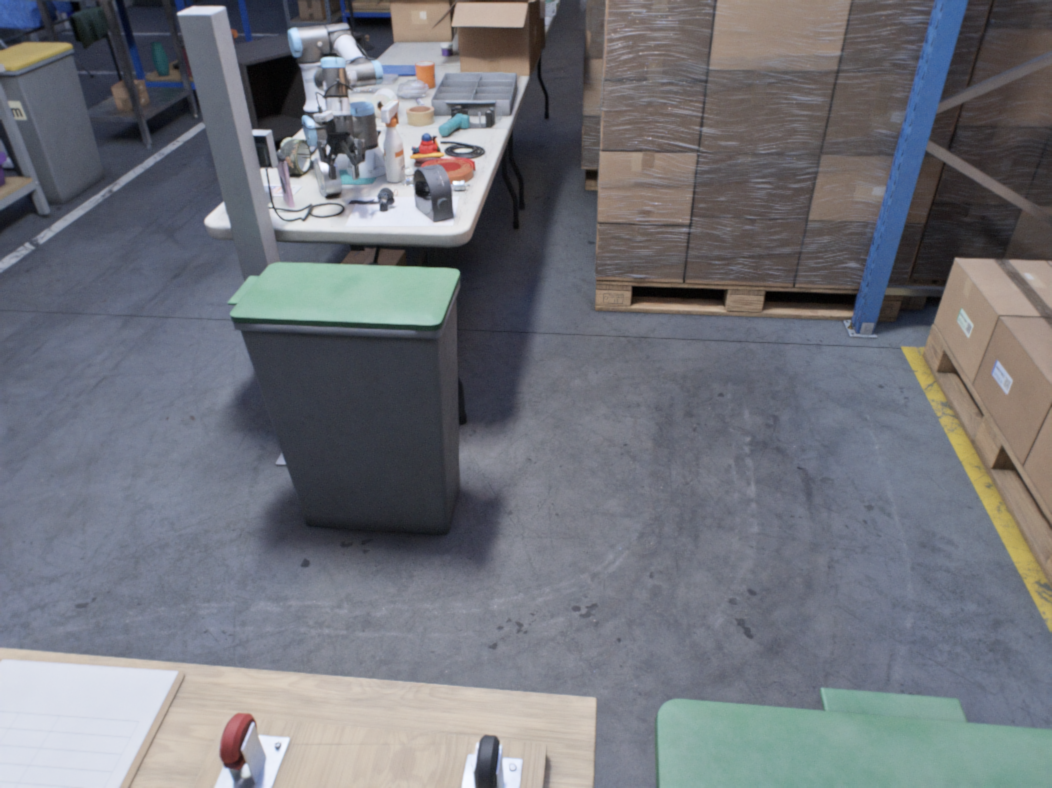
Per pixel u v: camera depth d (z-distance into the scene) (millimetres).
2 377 2905
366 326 1792
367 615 2003
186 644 1938
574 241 3799
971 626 1952
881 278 2921
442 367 1905
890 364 2902
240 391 2813
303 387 1939
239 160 1931
